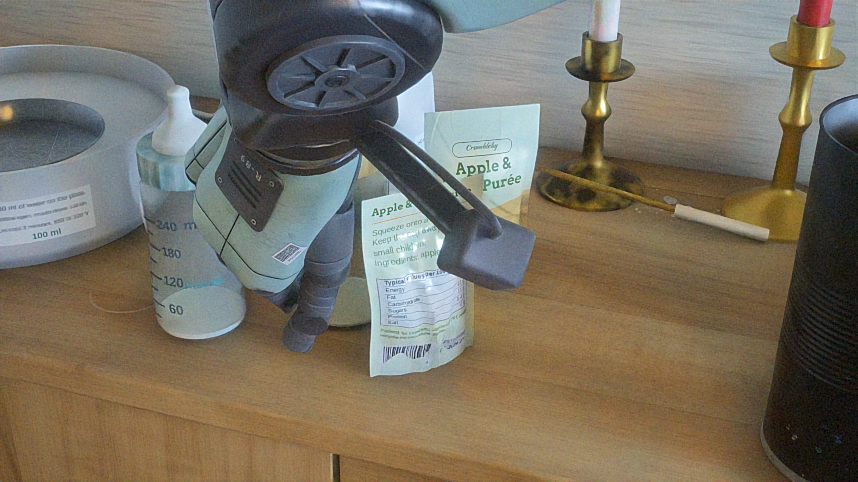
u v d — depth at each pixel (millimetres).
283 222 489
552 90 993
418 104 867
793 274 614
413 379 717
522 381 716
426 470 668
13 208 795
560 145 1015
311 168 452
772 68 922
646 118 977
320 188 470
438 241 690
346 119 410
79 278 818
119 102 947
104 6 1102
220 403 698
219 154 502
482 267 391
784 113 858
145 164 692
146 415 742
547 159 991
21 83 979
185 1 1070
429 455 662
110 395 726
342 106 384
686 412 690
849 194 551
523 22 972
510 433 672
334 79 362
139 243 861
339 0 334
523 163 795
